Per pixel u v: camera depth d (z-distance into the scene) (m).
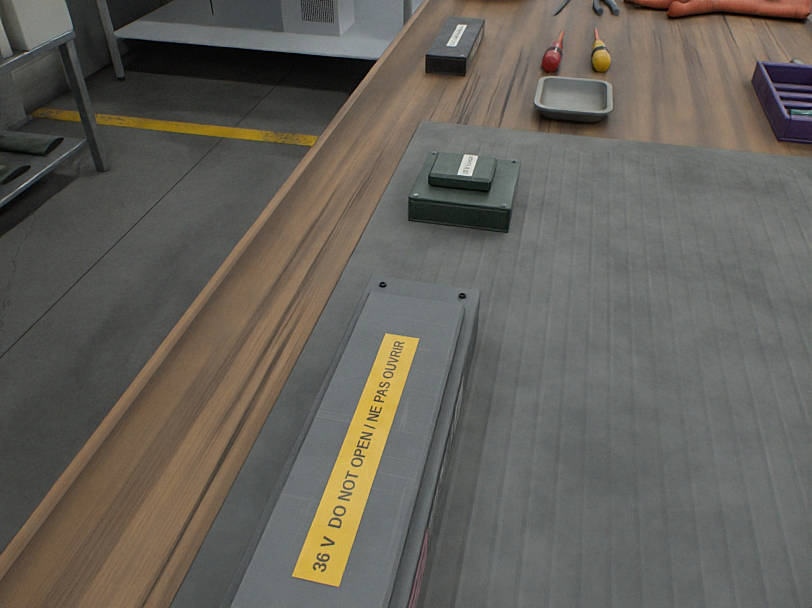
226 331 0.626
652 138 0.941
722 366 0.580
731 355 0.592
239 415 0.545
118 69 3.517
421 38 1.281
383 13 3.714
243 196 2.616
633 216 0.772
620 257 0.708
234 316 0.642
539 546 0.449
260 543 0.377
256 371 0.585
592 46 1.203
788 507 0.471
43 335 1.986
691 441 0.517
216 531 0.458
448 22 1.255
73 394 1.801
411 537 0.392
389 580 0.360
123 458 0.512
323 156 0.901
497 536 0.454
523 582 0.429
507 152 0.897
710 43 1.255
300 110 3.256
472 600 0.420
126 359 1.906
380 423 0.444
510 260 0.704
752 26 1.334
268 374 0.581
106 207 2.554
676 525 0.461
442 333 0.514
